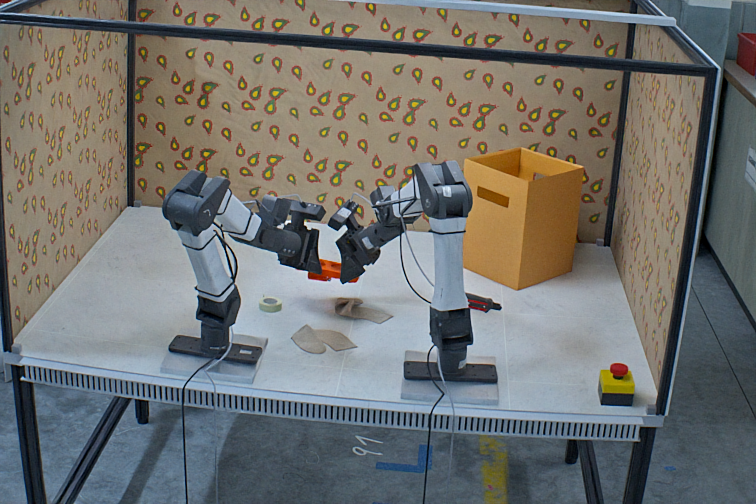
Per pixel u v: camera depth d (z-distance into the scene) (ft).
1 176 7.063
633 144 9.651
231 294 7.528
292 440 10.939
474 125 10.308
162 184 10.504
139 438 10.608
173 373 7.311
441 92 10.254
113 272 8.917
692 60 7.223
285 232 8.132
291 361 7.711
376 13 10.122
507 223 9.285
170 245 9.640
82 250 9.116
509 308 8.922
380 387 7.444
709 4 16.142
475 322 8.614
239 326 8.188
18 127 7.500
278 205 8.024
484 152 10.357
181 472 10.093
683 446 11.256
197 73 10.276
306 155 10.406
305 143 10.383
